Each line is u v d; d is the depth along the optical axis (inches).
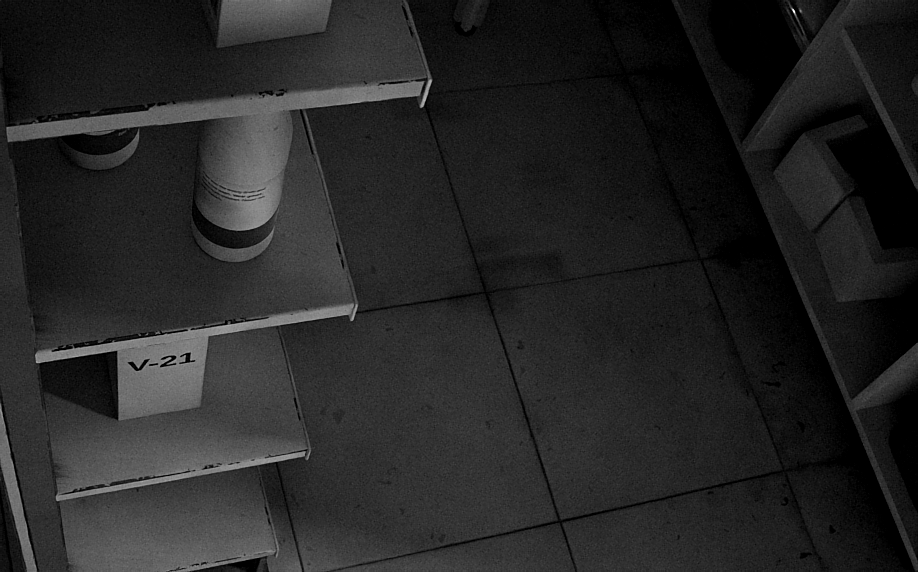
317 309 44.94
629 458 83.16
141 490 68.66
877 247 83.63
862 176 93.06
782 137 91.14
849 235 85.17
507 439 81.89
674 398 85.96
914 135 77.06
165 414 56.00
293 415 57.32
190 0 34.04
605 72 97.79
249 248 44.29
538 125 94.02
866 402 82.62
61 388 55.46
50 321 42.46
